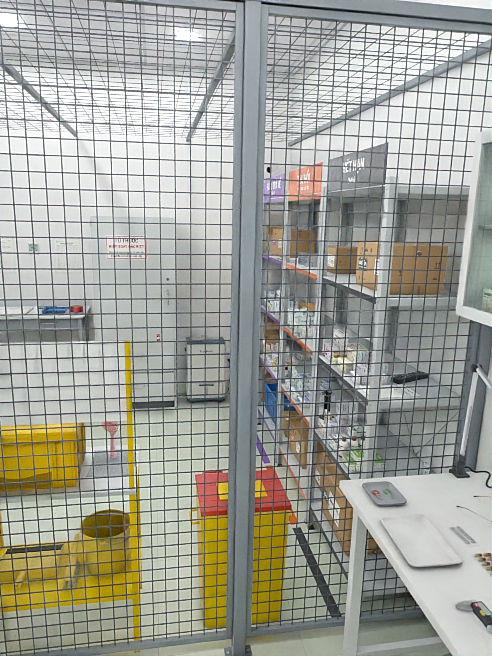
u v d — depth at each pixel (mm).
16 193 4498
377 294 1985
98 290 4391
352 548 1834
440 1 2294
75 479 1836
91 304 4819
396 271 2052
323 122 3892
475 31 1711
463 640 1133
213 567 2162
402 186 1879
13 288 4670
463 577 1332
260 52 1613
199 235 4843
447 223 2271
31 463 1909
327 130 3806
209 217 4822
